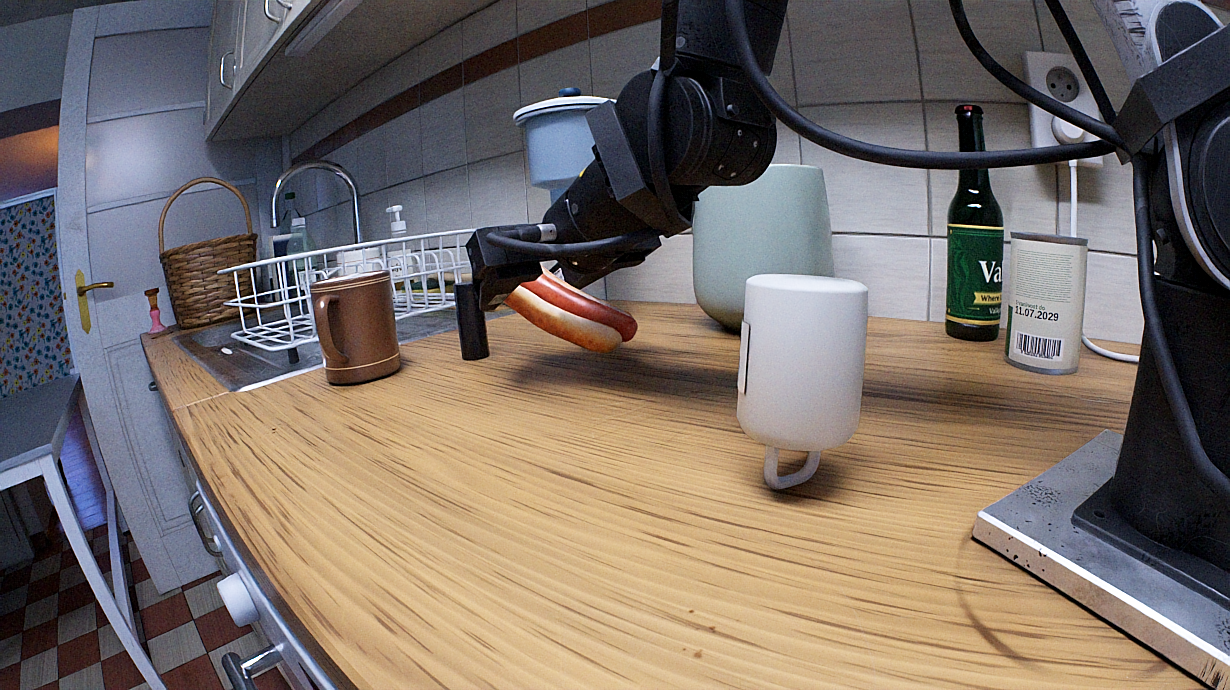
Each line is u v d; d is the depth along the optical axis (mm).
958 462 226
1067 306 308
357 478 258
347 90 1133
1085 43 331
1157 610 85
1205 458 87
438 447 297
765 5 207
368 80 1072
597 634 149
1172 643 75
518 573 181
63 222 891
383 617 154
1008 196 444
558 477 255
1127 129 115
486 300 388
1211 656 59
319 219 1367
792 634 140
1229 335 81
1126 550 113
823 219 477
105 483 1442
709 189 487
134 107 1020
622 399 359
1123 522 124
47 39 971
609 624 153
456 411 356
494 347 538
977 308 425
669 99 228
